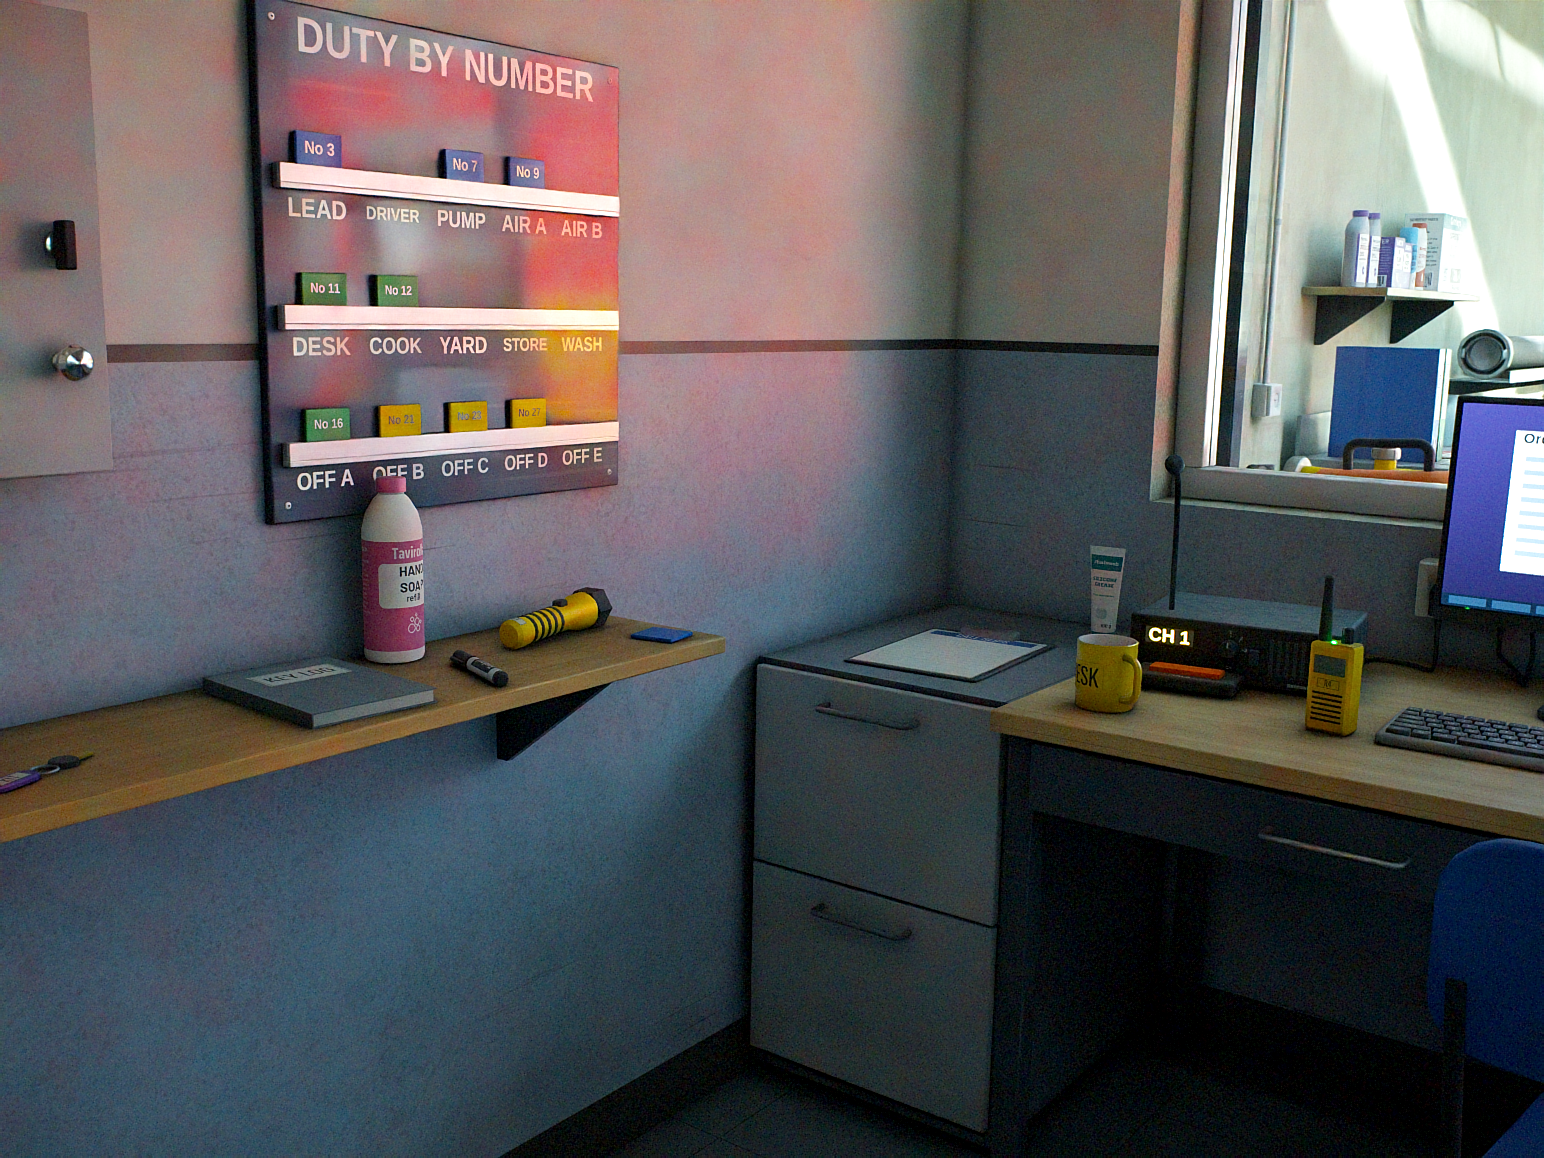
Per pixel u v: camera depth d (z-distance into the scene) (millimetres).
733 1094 2487
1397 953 2486
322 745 1469
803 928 2423
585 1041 2227
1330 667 1947
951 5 2690
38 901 1529
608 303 2062
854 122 2497
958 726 2201
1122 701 2031
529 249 1935
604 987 2247
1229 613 2271
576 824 2156
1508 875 1224
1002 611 2834
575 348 2021
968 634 2589
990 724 2052
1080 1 2611
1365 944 2516
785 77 2338
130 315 1535
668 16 2113
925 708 2232
